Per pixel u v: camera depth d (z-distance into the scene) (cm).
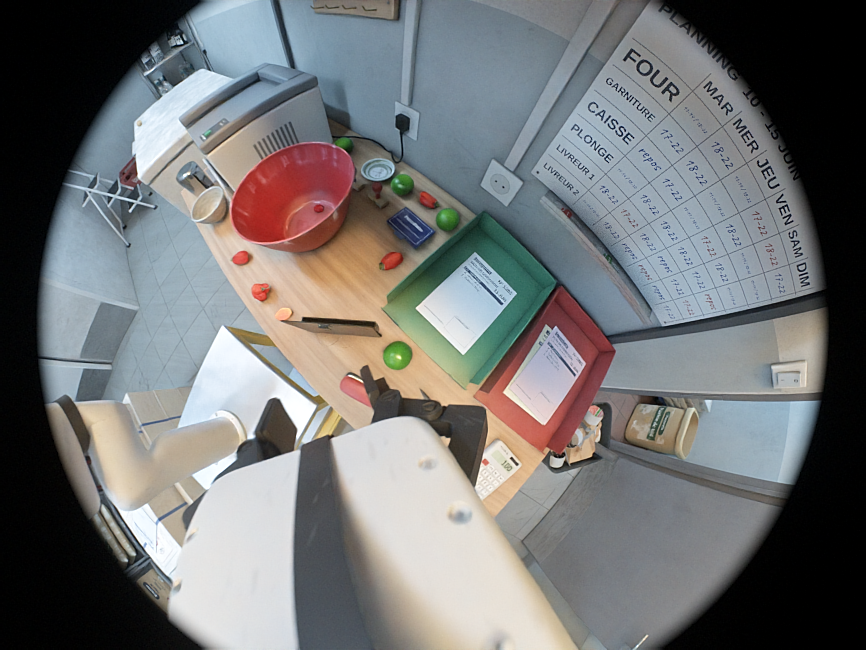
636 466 87.7
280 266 45.5
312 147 37.4
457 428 8.5
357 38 25.2
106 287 62.6
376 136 53.0
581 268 43.4
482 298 50.5
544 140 27.7
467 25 16.6
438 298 49.0
